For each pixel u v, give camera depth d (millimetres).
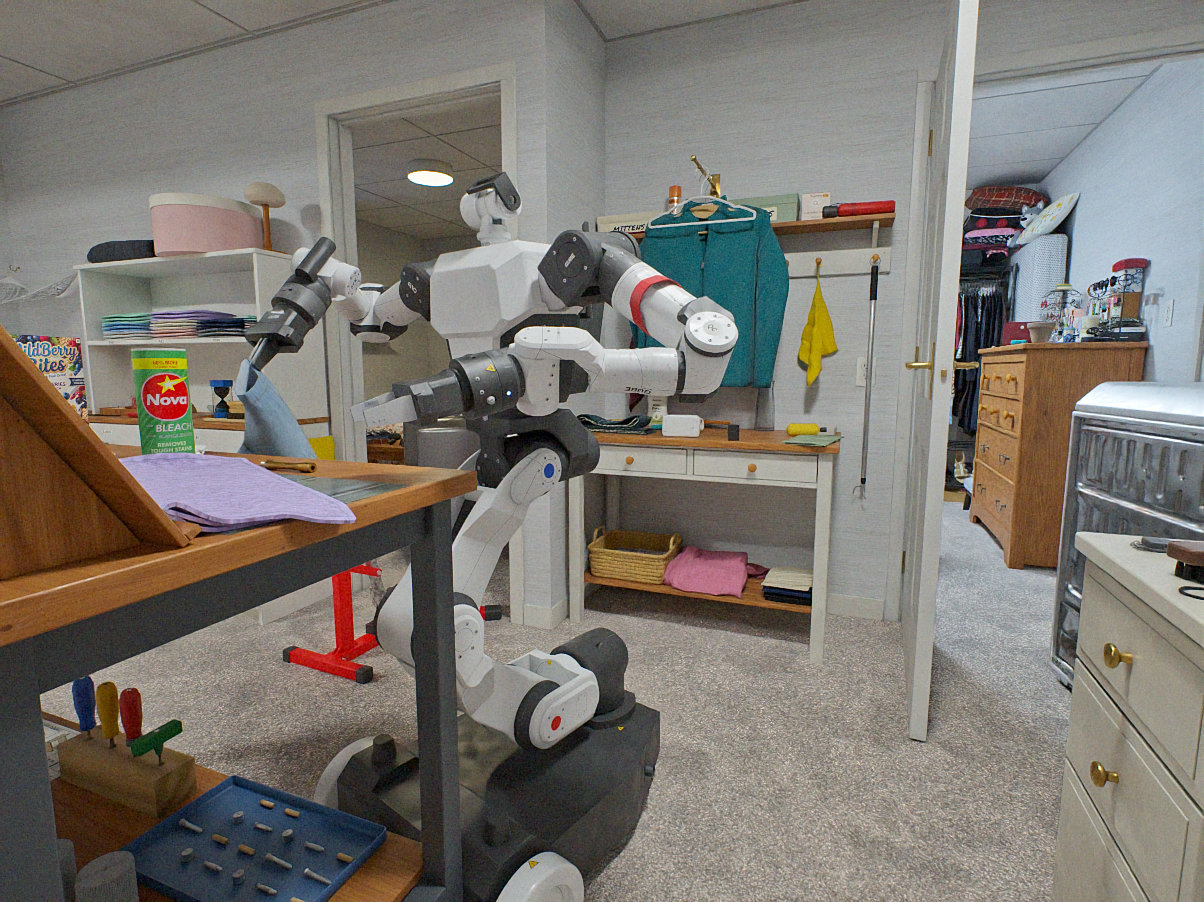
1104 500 1751
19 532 446
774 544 2587
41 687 452
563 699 1277
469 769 1283
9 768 426
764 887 1192
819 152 2351
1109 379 2858
